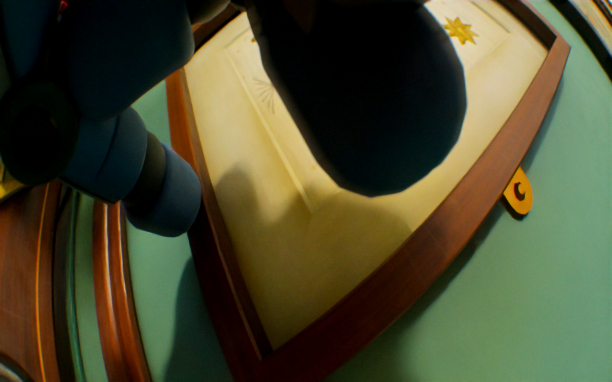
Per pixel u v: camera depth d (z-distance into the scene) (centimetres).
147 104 17.3
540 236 6.4
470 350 6.2
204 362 8.5
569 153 6.6
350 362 7.4
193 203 7.1
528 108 6.3
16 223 7.3
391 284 6.0
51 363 7.0
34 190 11.3
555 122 7.4
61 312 13.5
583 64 7.2
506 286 6.5
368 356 7.3
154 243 11.5
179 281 10.2
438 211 6.3
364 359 7.3
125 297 10.0
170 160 5.9
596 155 5.6
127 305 9.8
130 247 12.1
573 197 6.0
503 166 6.0
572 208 5.9
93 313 11.5
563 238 5.8
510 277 6.5
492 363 5.7
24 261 7.6
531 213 6.9
